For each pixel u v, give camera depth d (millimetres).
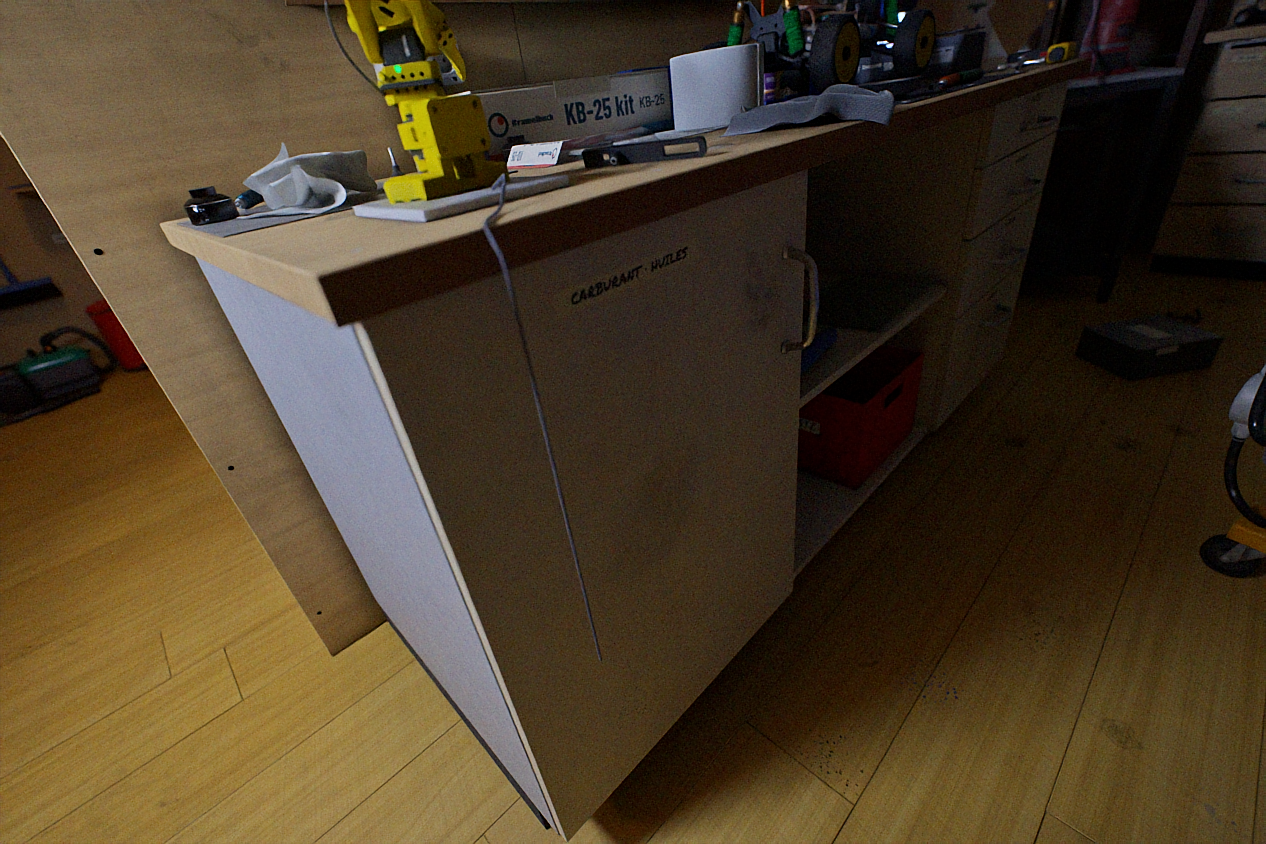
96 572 1522
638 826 813
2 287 2740
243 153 816
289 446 978
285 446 973
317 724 1028
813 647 1026
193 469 1965
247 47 785
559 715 630
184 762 998
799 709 930
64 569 1554
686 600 758
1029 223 1446
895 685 943
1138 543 1132
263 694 1102
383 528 654
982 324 1388
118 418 2483
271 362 715
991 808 773
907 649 997
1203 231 2115
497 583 504
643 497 621
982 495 1312
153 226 771
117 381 2942
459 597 509
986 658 963
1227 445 1347
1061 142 2502
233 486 935
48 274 2886
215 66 768
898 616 1059
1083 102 2660
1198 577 1044
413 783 911
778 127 745
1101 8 1857
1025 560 1132
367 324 358
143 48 715
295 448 986
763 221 627
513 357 445
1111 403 1561
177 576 1459
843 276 1376
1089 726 847
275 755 986
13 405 2660
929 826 765
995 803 777
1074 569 1097
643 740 790
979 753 835
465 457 441
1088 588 1055
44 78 666
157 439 2229
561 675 611
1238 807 737
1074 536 1168
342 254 346
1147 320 1742
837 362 979
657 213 466
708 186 500
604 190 438
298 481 1006
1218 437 1376
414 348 385
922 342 1322
